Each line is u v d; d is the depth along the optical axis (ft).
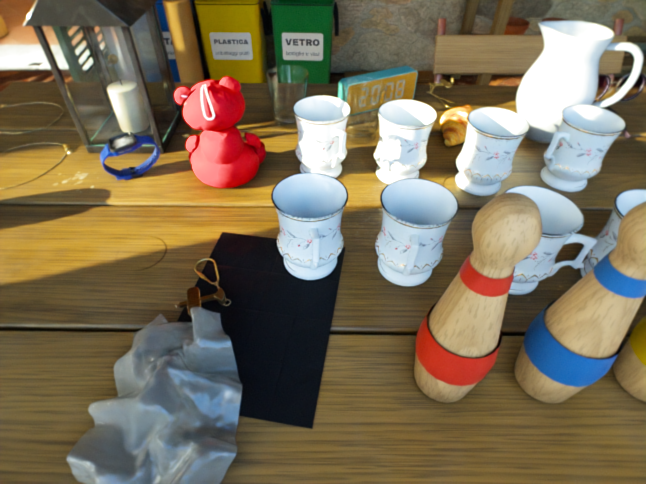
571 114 2.010
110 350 1.412
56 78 1.995
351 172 2.173
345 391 1.313
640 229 0.855
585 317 1.031
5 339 1.439
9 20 11.883
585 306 1.026
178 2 6.272
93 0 1.735
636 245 0.869
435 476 1.138
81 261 1.707
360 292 1.599
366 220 1.901
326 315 1.517
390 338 1.453
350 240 1.806
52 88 2.880
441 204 1.536
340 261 1.711
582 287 1.038
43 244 1.776
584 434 1.221
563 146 1.957
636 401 1.294
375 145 2.366
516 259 0.859
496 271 0.912
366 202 1.995
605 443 1.203
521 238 0.820
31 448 1.183
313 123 1.870
